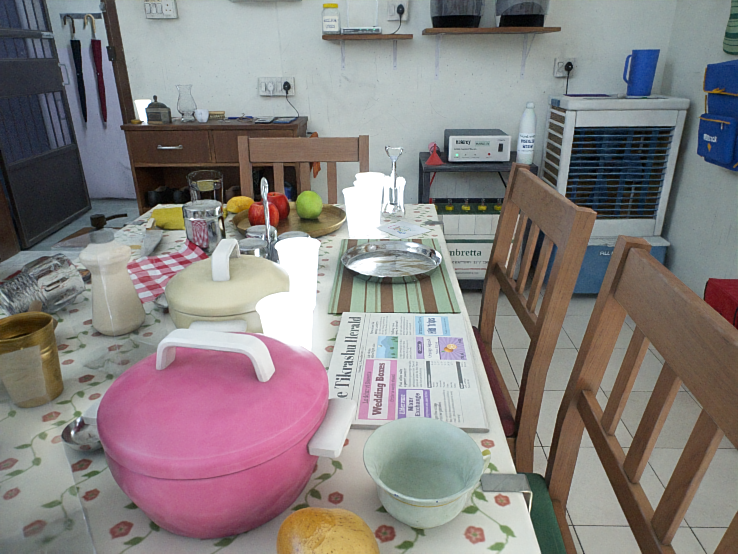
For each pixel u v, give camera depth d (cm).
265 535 45.3
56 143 373.8
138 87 273.1
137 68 269.5
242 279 70.4
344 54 264.2
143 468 39.7
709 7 226.3
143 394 44.2
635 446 66.1
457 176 286.8
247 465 40.4
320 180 289.5
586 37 258.7
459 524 46.2
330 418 47.2
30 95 344.7
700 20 232.8
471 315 248.6
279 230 123.0
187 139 250.1
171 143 251.1
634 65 243.4
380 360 69.7
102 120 429.7
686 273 243.4
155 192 263.3
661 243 245.9
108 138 435.2
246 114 277.0
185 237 119.6
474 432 57.3
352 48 263.3
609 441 73.0
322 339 76.4
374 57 264.7
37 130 351.5
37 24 354.5
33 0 350.7
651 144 244.5
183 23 260.9
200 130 248.4
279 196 128.7
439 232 121.3
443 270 99.4
